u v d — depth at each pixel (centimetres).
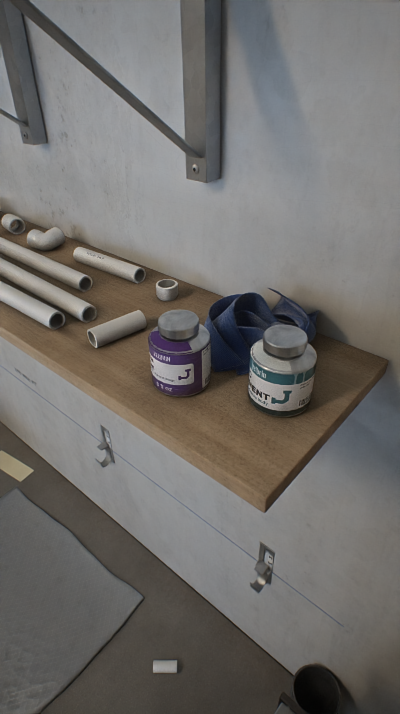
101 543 145.8
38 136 80.4
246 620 119.2
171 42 56.4
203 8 48.4
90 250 79.3
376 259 51.6
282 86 49.8
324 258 55.9
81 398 124.9
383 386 58.6
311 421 47.4
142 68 61.1
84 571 137.2
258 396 47.4
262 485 40.8
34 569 138.5
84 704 110.9
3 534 148.3
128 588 132.8
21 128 80.5
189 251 71.0
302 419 47.6
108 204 79.0
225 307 62.5
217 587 121.9
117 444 122.8
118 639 122.7
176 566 134.6
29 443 178.7
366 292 54.3
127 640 122.4
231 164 58.7
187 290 71.7
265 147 54.4
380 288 52.9
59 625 125.2
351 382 52.5
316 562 86.3
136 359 56.9
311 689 104.1
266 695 111.8
